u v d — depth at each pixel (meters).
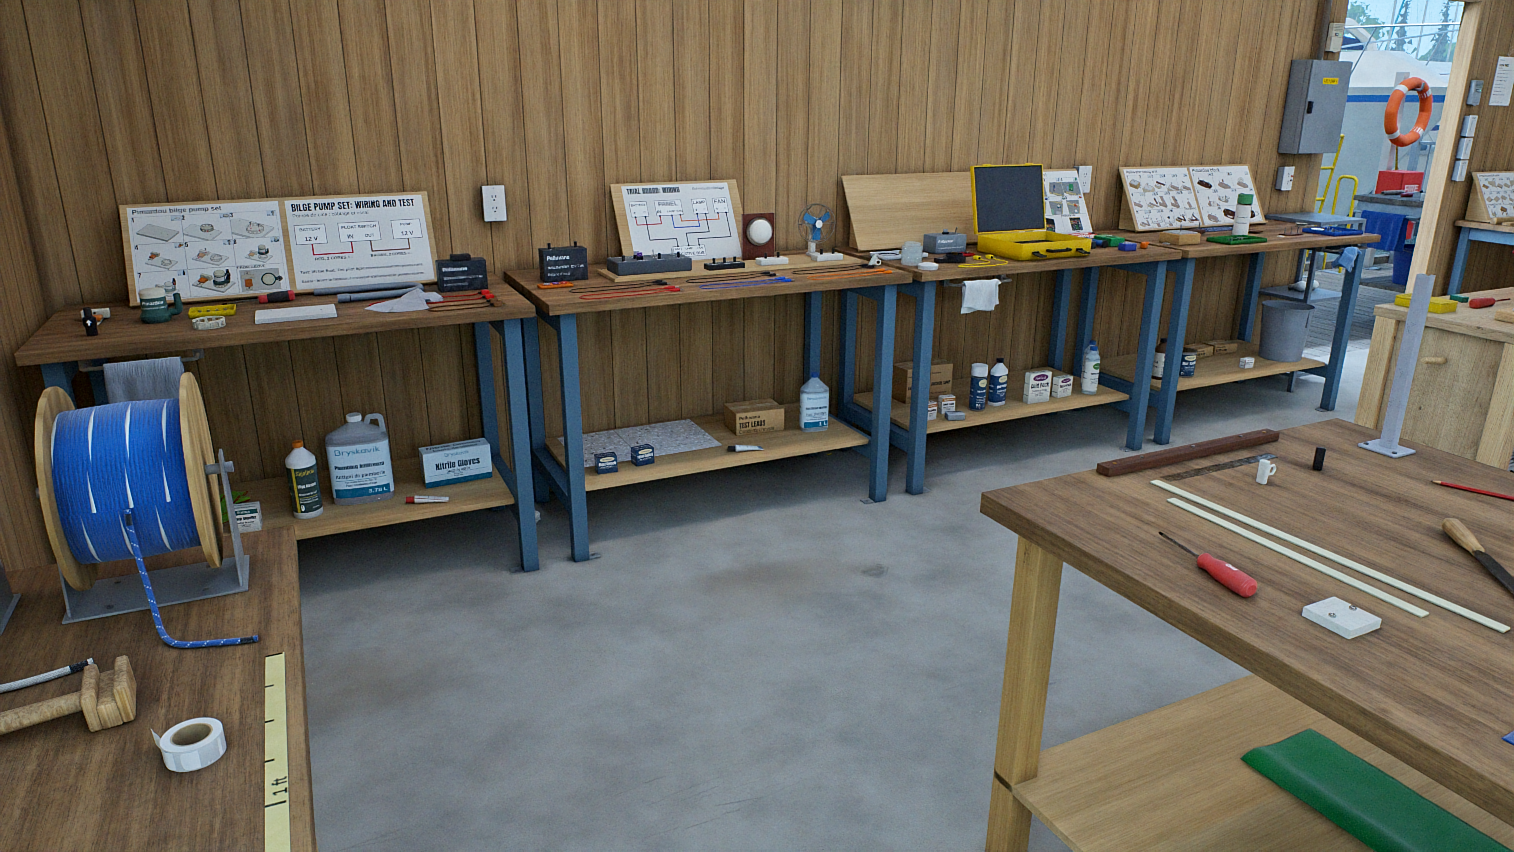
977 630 2.800
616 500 3.692
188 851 0.891
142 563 1.241
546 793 2.135
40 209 2.793
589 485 3.210
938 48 3.937
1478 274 6.129
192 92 2.875
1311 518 1.619
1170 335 4.166
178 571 1.414
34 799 0.953
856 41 3.770
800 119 3.764
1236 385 5.202
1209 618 1.307
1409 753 1.068
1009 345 4.565
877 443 3.603
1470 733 1.063
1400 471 1.826
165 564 1.444
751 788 2.155
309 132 3.044
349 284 3.063
